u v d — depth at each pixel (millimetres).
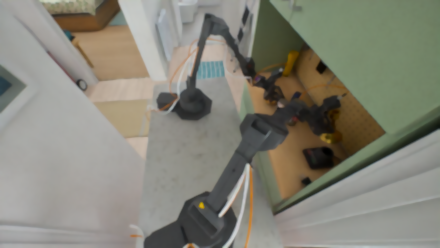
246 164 350
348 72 309
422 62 202
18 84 543
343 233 362
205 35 588
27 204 550
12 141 523
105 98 2316
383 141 275
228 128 793
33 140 585
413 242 237
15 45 553
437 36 188
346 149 735
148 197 604
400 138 252
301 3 438
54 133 665
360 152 320
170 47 2594
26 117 568
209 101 898
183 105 816
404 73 222
